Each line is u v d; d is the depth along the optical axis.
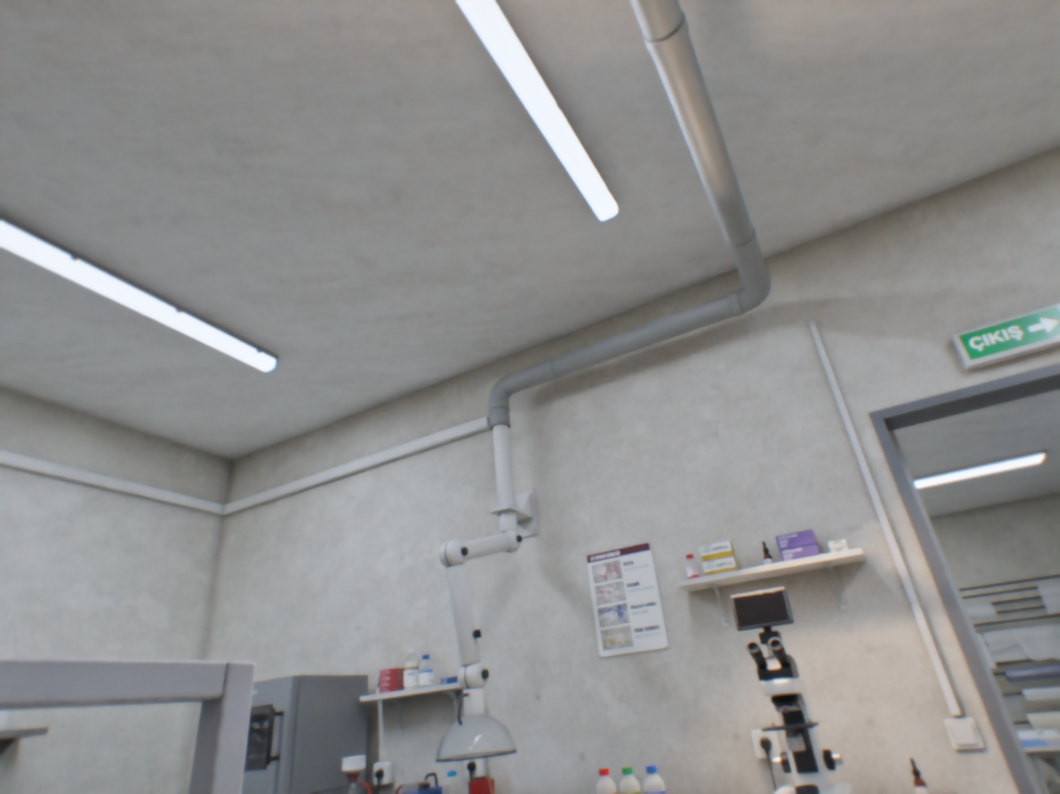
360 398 3.664
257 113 1.959
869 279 2.586
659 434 2.790
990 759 1.885
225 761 0.427
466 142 2.128
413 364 3.381
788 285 2.751
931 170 2.466
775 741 2.122
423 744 2.800
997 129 2.315
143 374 3.215
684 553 2.543
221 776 0.421
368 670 3.091
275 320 2.914
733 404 2.673
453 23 1.768
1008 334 2.228
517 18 1.773
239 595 3.743
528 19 1.778
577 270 2.798
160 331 2.906
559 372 2.961
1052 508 7.283
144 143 2.018
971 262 2.419
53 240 2.350
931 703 1.996
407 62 1.856
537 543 2.889
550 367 2.962
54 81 1.815
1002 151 2.416
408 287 2.790
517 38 1.794
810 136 2.253
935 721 1.976
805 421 2.501
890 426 2.437
